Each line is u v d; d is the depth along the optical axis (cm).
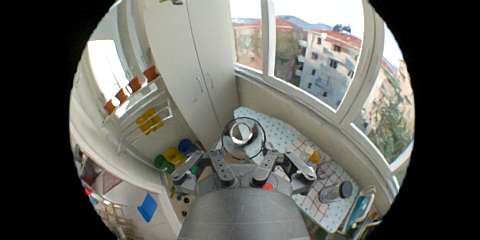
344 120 37.2
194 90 80.0
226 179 7.2
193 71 70.1
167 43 45.2
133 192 88.7
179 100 76.0
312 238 47.2
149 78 64.5
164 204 90.2
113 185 76.6
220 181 7.6
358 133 31.0
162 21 32.5
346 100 32.6
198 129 106.3
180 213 86.1
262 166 9.1
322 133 53.7
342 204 25.0
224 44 70.7
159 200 93.5
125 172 55.2
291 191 6.5
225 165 9.3
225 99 106.6
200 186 7.1
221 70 84.5
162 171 121.9
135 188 95.8
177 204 94.9
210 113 104.8
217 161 9.9
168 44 46.1
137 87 60.3
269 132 64.1
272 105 83.3
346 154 40.9
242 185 7.5
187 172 8.5
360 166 31.4
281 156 12.2
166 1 22.6
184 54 57.8
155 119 95.5
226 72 88.7
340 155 45.3
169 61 53.9
